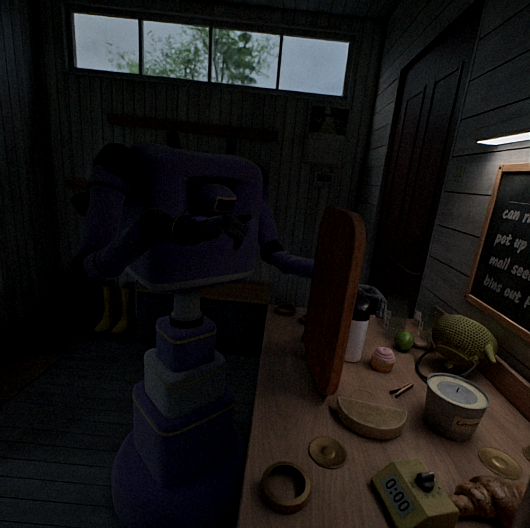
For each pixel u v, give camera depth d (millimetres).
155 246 963
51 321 2773
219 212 1101
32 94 2385
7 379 2016
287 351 891
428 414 658
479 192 1009
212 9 2300
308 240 2729
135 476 1287
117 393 1999
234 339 2567
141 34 2381
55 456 1543
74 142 2559
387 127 2038
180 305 1233
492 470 568
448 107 1328
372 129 2407
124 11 2344
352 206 2646
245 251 1177
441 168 1336
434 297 1225
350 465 551
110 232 874
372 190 2240
